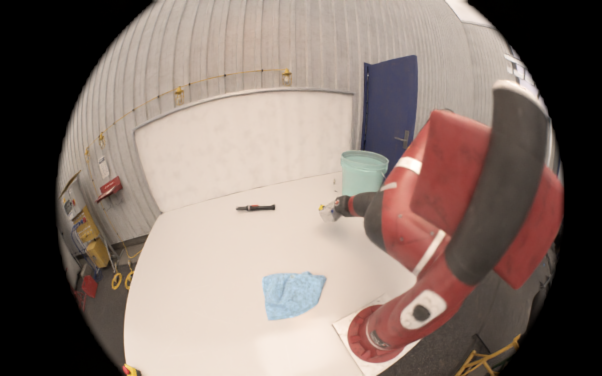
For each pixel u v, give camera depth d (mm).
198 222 839
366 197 507
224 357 271
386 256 627
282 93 912
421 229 225
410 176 295
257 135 1005
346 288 517
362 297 479
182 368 171
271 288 488
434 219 182
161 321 295
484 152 93
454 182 142
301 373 262
